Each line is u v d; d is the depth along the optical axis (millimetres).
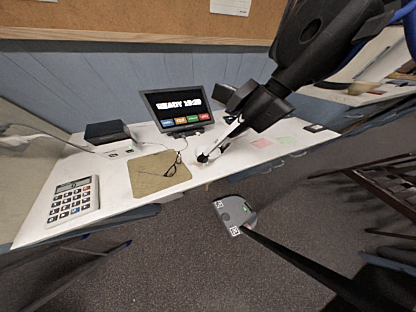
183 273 634
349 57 82
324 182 1083
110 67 339
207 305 555
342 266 659
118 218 437
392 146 1507
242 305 556
